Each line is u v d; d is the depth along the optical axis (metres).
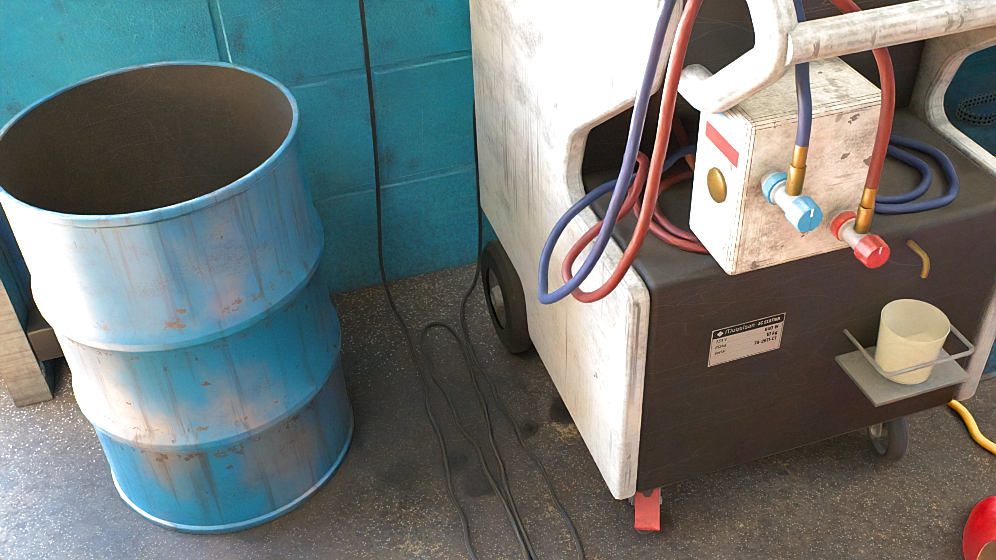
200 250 1.220
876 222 1.242
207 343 1.294
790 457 1.604
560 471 1.595
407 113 1.761
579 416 1.456
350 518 1.536
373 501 1.560
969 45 1.310
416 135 1.793
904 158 1.336
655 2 0.912
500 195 1.615
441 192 1.882
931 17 0.832
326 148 1.750
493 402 1.715
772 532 1.495
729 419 1.349
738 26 0.968
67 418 1.714
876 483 1.559
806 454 1.607
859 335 1.330
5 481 1.612
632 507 1.537
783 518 1.513
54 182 1.430
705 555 1.467
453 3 1.666
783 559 1.458
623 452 1.312
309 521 1.534
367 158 1.788
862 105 0.949
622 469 1.333
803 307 1.260
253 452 1.445
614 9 1.003
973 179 1.307
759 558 1.461
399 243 1.921
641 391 1.251
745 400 1.335
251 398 1.389
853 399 1.412
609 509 1.535
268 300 1.321
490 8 1.431
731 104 0.915
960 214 1.255
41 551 1.506
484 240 1.982
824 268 1.229
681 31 0.865
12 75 1.510
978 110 1.942
